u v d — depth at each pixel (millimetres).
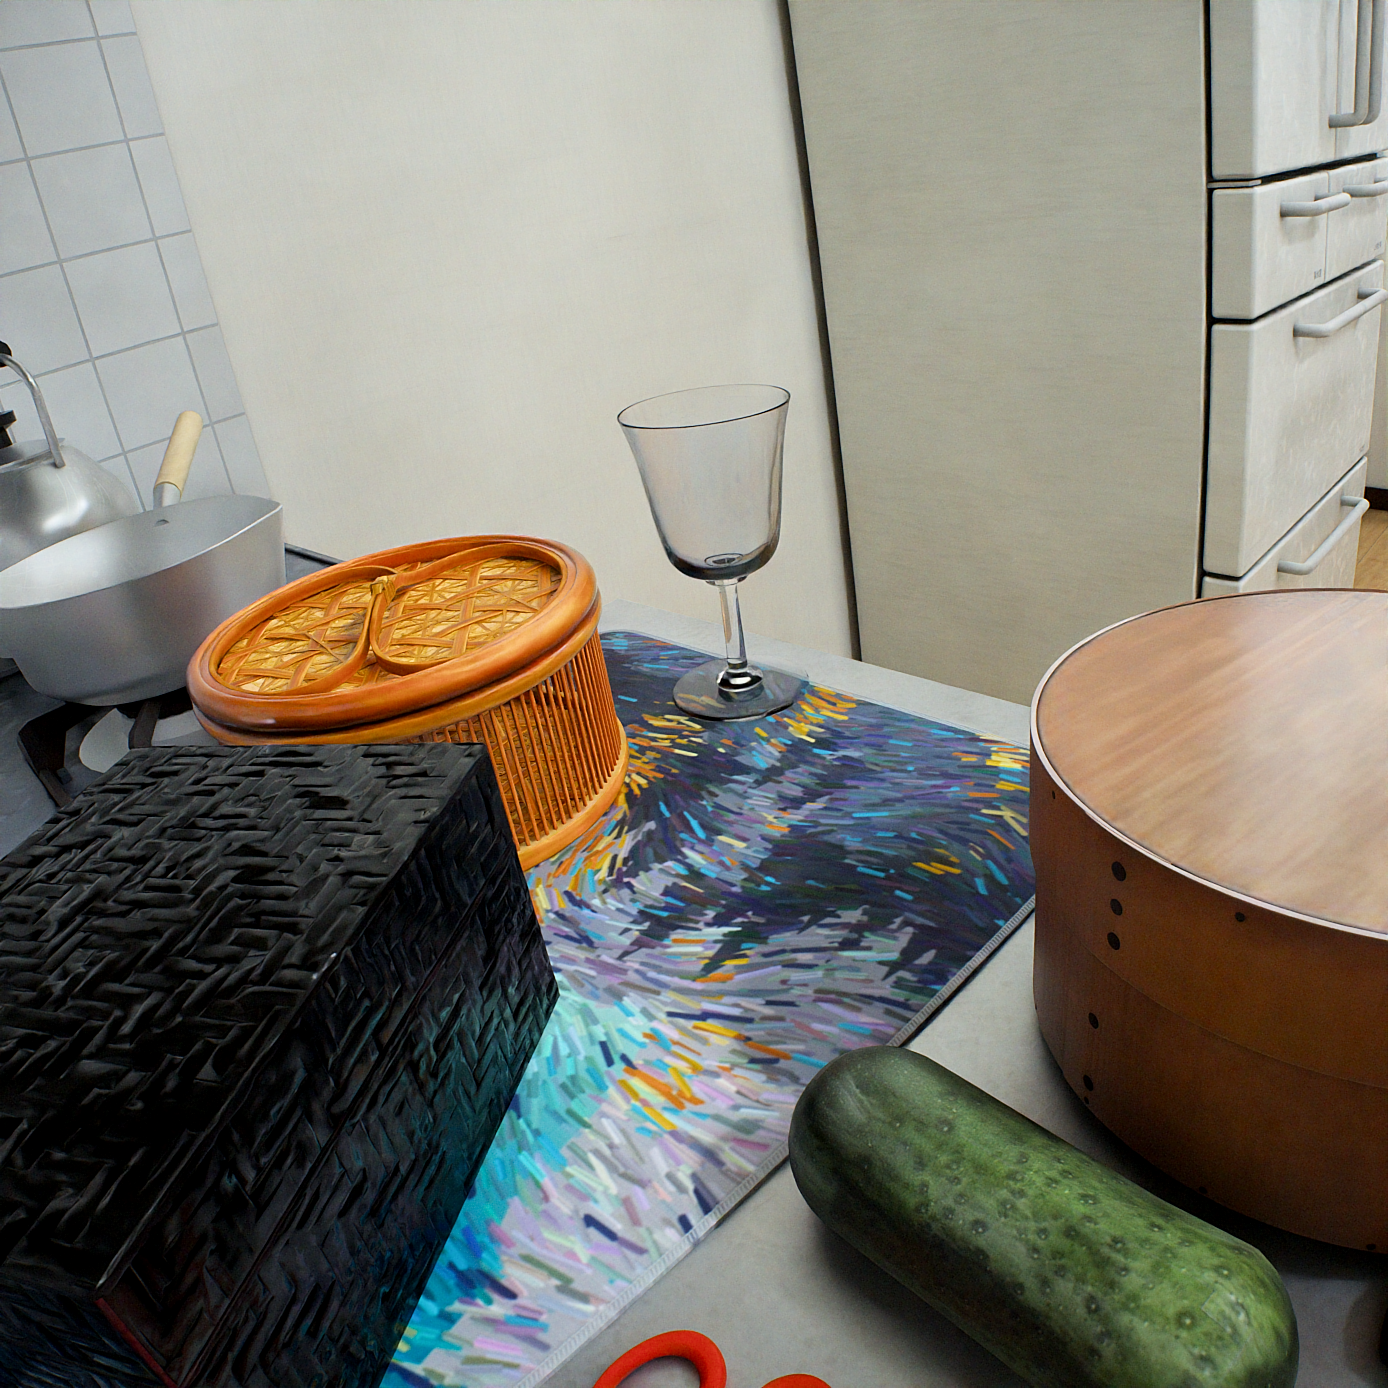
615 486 1602
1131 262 1370
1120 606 1625
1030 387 1573
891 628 2009
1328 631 334
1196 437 1414
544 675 440
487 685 425
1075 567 1655
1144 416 1458
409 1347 267
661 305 1576
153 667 592
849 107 1570
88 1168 197
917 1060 278
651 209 1516
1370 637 325
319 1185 240
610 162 1445
